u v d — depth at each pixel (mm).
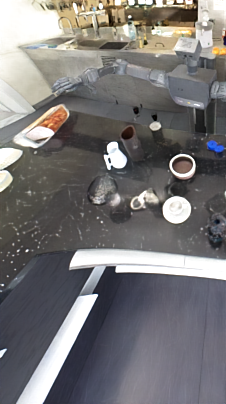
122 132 764
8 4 1888
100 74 884
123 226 563
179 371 849
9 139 1786
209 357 866
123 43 2126
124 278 1006
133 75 1127
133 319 921
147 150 890
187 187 742
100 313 940
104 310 944
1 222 585
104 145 866
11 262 518
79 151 803
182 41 972
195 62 1084
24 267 509
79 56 2010
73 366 874
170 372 848
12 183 674
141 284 989
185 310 933
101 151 829
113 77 2133
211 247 536
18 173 703
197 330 901
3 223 583
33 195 635
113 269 1032
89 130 934
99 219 574
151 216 604
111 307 947
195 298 958
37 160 747
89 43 2147
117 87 2242
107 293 976
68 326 745
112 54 1979
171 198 670
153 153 880
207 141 988
